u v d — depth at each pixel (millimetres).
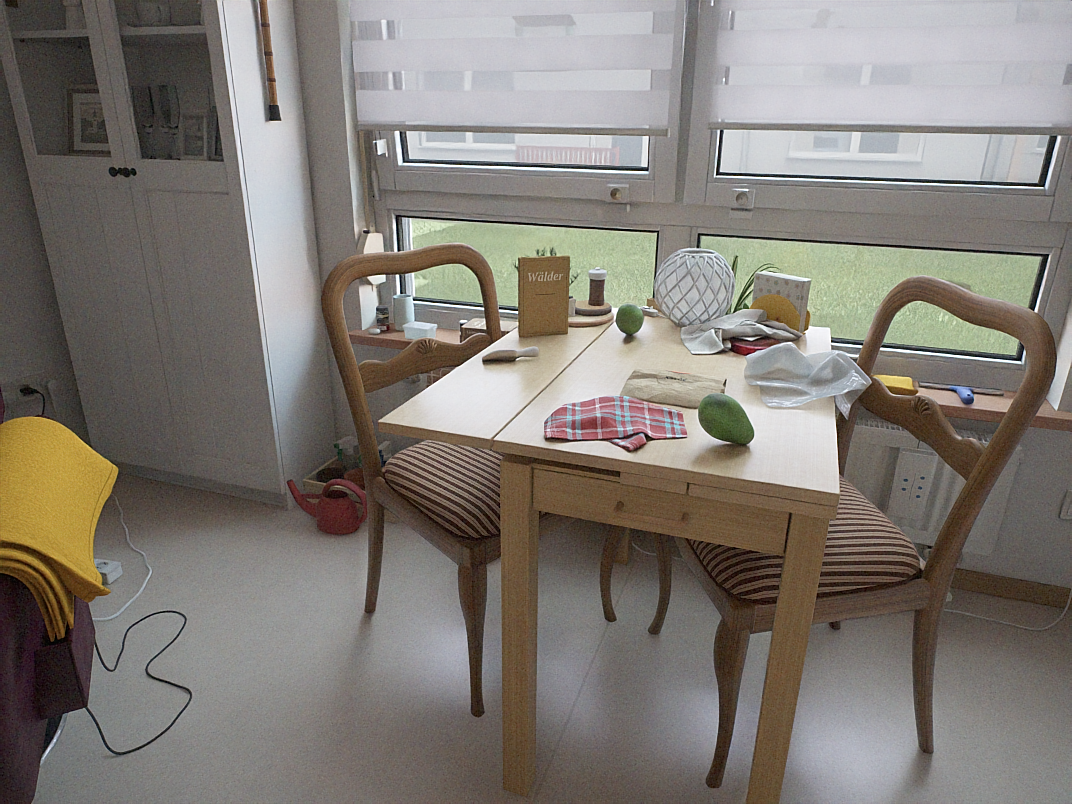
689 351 1561
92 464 1411
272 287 2160
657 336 1668
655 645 1790
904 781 1428
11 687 1117
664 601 1777
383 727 1536
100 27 1968
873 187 1865
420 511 1522
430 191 2265
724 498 1022
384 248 2408
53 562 1143
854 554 1302
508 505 1163
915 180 1854
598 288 1794
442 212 2303
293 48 2109
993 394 1904
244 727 1531
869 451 1897
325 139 2211
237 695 1615
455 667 1708
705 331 1653
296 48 2121
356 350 2438
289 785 1399
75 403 2609
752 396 1308
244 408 2274
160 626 1830
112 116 2052
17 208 2327
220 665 1703
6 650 1089
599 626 1854
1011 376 1920
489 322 1881
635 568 2098
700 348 1574
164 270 2191
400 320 2375
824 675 1700
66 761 1444
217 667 1696
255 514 2353
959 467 1308
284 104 2105
